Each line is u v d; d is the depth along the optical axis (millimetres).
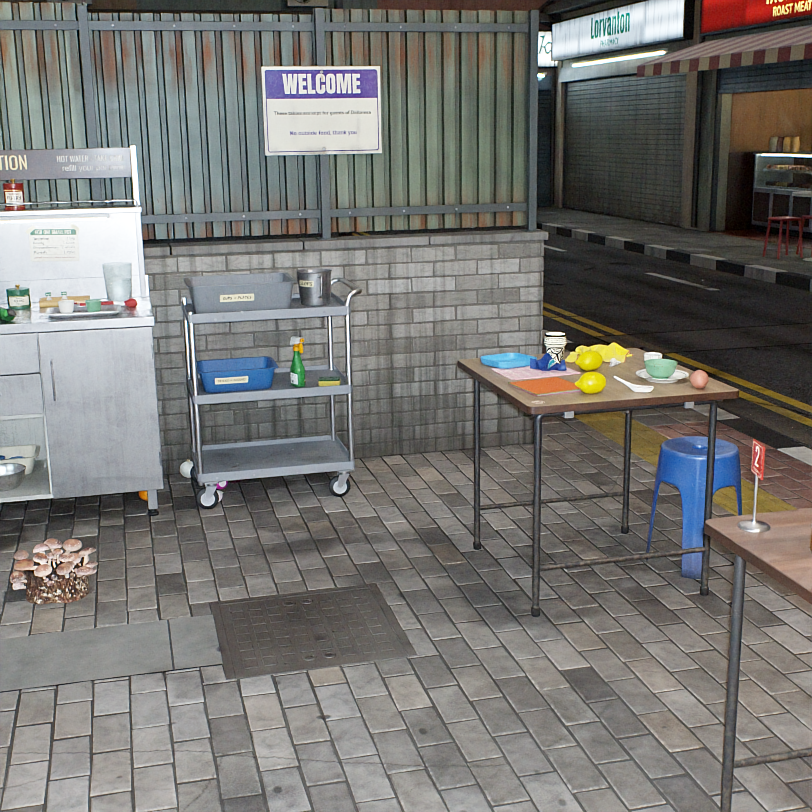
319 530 4665
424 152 5529
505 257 5624
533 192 5635
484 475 5372
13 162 4895
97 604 3965
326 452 5247
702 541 4077
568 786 2828
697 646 3571
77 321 4545
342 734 3084
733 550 2386
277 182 5369
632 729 3088
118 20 5055
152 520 4821
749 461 5524
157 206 5259
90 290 5109
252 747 3033
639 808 2733
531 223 5670
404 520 4767
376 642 3639
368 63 5367
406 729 3111
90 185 5175
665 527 4635
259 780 2878
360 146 5367
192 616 3862
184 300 5117
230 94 5225
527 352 5767
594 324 9406
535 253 5655
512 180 5659
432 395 5696
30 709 3249
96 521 4821
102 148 4972
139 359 4655
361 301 5490
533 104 5532
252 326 5386
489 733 3083
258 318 4776
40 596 3965
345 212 5466
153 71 5119
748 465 5461
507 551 4402
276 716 3188
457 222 5653
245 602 3969
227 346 5379
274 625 3772
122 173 5017
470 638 3654
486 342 5701
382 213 5512
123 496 5154
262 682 3385
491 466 5510
